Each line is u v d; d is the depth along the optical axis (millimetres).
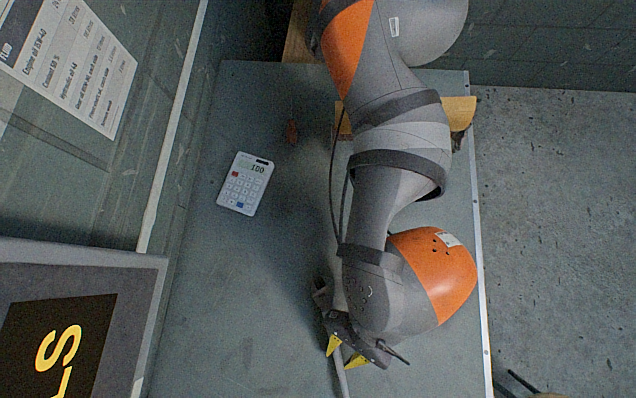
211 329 611
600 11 1126
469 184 678
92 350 303
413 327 344
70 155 369
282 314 614
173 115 590
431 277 334
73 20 358
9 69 292
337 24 371
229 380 583
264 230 667
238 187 681
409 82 359
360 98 377
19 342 228
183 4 603
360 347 470
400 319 332
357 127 395
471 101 592
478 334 587
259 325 609
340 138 682
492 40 1303
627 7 1101
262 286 632
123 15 440
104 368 323
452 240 366
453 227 651
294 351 593
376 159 356
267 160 696
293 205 681
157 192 555
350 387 570
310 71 787
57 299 258
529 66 1431
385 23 363
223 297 629
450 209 663
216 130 747
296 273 637
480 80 1559
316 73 784
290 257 647
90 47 385
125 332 353
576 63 1386
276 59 1538
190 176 690
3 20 284
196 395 577
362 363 514
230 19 863
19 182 311
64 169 362
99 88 405
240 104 766
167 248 613
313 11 840
